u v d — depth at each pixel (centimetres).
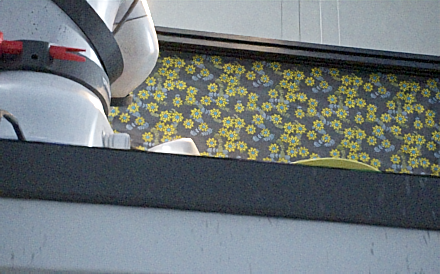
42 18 71.3
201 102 199.6
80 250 53.0
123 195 54.0
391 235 57.2
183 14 233.5
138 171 54.8
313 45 207.2
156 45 124.4
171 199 54.4
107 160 54.8
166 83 200.1
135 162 55.1
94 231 53.7
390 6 247.8
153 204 54.6
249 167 56.4
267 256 55.0
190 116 197.5
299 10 241.9
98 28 73.3
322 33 239.6
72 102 60.9
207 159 56.1
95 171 54.3
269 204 55.5
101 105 71.3
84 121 60.5
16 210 53.4
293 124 201.5
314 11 242.7
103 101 71.7
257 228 55.7
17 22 71.0
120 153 55.1
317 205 56.1
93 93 70.3
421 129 207.2
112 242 53.6
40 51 67.6
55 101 60.4
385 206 56.9
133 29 120.6
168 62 202.6
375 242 56.8
